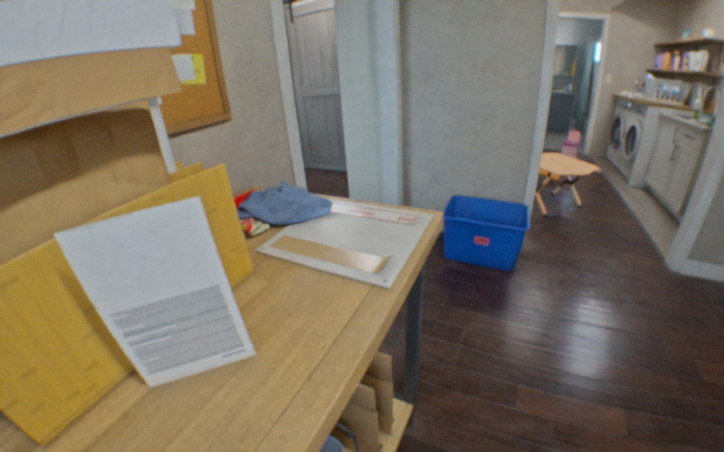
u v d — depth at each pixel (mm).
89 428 255
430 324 1542
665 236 2062
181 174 422
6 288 200
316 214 672
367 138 2357
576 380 1143
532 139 1811
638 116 2966
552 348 1314
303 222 668
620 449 849
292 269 520
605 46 3494
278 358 352
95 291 244
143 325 279
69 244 219
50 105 187
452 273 1913
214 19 700
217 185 421
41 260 229
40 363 229
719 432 771
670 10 2863
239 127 880
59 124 230
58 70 185
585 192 2950
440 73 1889
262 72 916
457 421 1067
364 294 451
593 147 4190
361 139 2385
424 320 1571
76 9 209
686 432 822
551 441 938
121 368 315
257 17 844
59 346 247
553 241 2151
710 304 1357
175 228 258
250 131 923
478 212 2154
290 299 450
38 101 177
